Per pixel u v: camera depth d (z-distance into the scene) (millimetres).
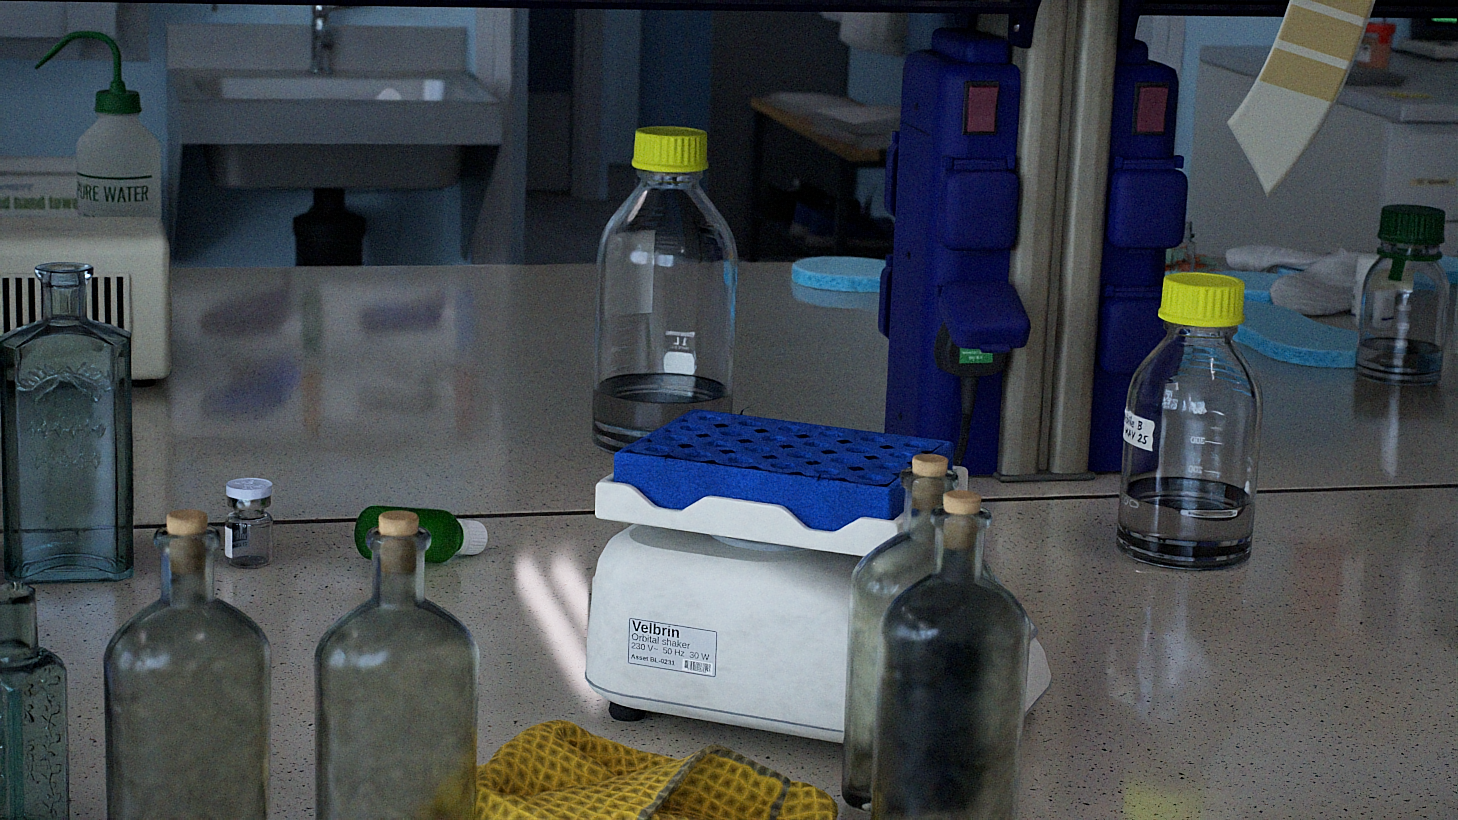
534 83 8440
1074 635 1653
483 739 1450
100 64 4417
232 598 1663
